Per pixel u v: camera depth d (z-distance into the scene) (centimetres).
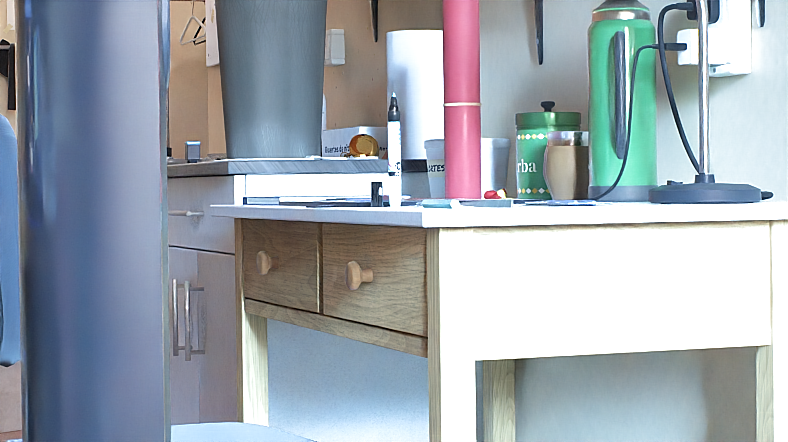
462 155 241.4
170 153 634.6
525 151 237.8
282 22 285.7
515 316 179.1
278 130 288.7
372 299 195.9
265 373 251.8
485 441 268.1
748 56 203.5
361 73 339.4
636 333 184.3
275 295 234.1
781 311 190.1
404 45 281.6
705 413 215.7
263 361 251.7
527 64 264.6
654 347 185.1
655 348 185.1
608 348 183.1
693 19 204.7
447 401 175.8
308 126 291.8
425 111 281.4
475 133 242.0
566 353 181.3
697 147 216.3
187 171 291.3
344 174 273.7
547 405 260.0
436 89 282.2
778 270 189.9
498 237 178.2
